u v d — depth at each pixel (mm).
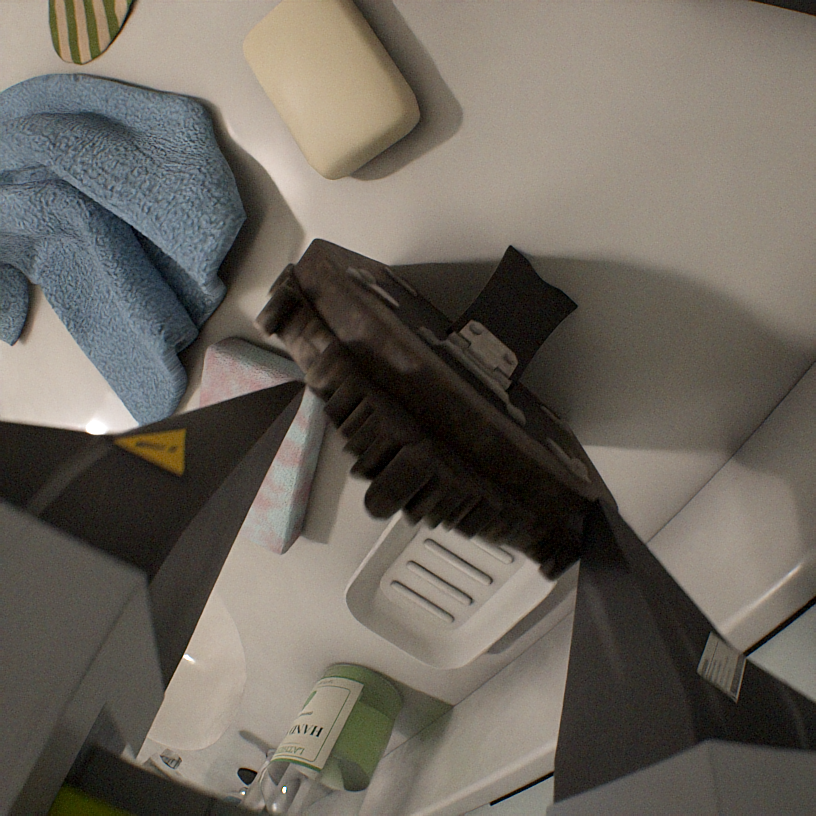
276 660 380
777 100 159
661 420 224
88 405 333
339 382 93
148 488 56
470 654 285
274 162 228
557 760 79
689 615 77
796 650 138
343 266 123
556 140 192
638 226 196
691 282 198
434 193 215
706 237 189
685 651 67
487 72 188
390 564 294
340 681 334
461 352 135
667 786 53
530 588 262
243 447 73
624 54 171
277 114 218
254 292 258
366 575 293
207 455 68
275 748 449
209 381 256
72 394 334
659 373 217
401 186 217
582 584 100
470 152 204
